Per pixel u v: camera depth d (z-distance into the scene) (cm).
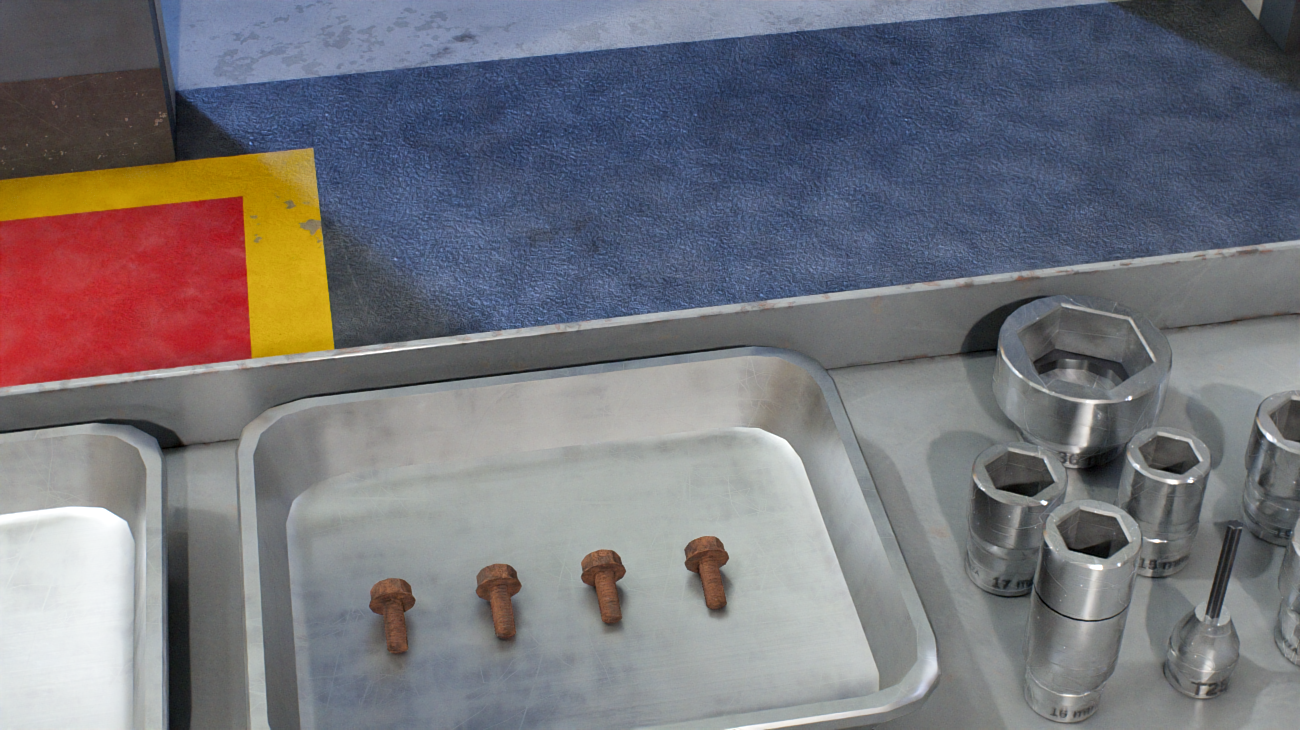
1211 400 66.3
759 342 66.1
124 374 62.5
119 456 59.6
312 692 55.1
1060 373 65.3
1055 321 64.6
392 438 61.4
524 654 56.2
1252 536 61.4
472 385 61.4
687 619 57.2
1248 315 69.4
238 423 64.2
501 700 54.9
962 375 67.2
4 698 54.9
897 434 65.0
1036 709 55.9
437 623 57.1
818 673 55.7
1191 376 67.2
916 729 55.6
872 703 51.7
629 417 62.6
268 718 51.4
